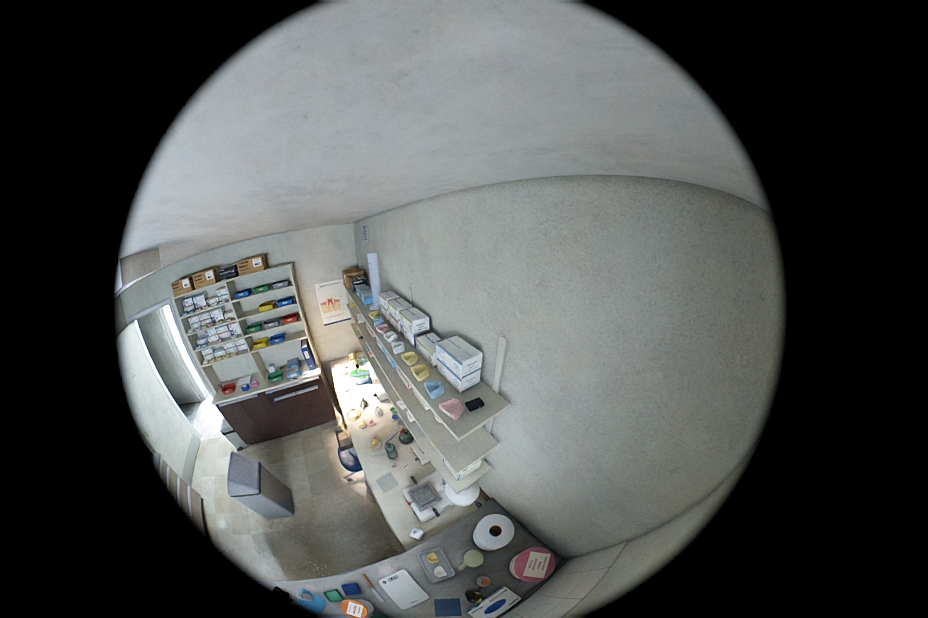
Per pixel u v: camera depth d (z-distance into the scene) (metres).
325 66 0.061
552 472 0.536
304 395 1.961
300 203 0.535
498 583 0.425
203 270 1.185
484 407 0.624
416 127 0.187
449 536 0.714
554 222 0.399
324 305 2.194
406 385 1.056
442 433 0.790
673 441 0.226
